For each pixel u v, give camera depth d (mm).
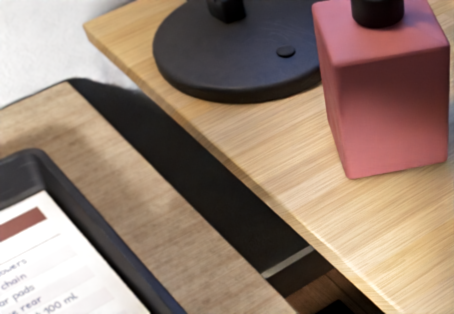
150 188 752
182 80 694
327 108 646
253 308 657
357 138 591
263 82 685
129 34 769
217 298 665
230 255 694
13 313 651
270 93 687
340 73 539
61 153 789
